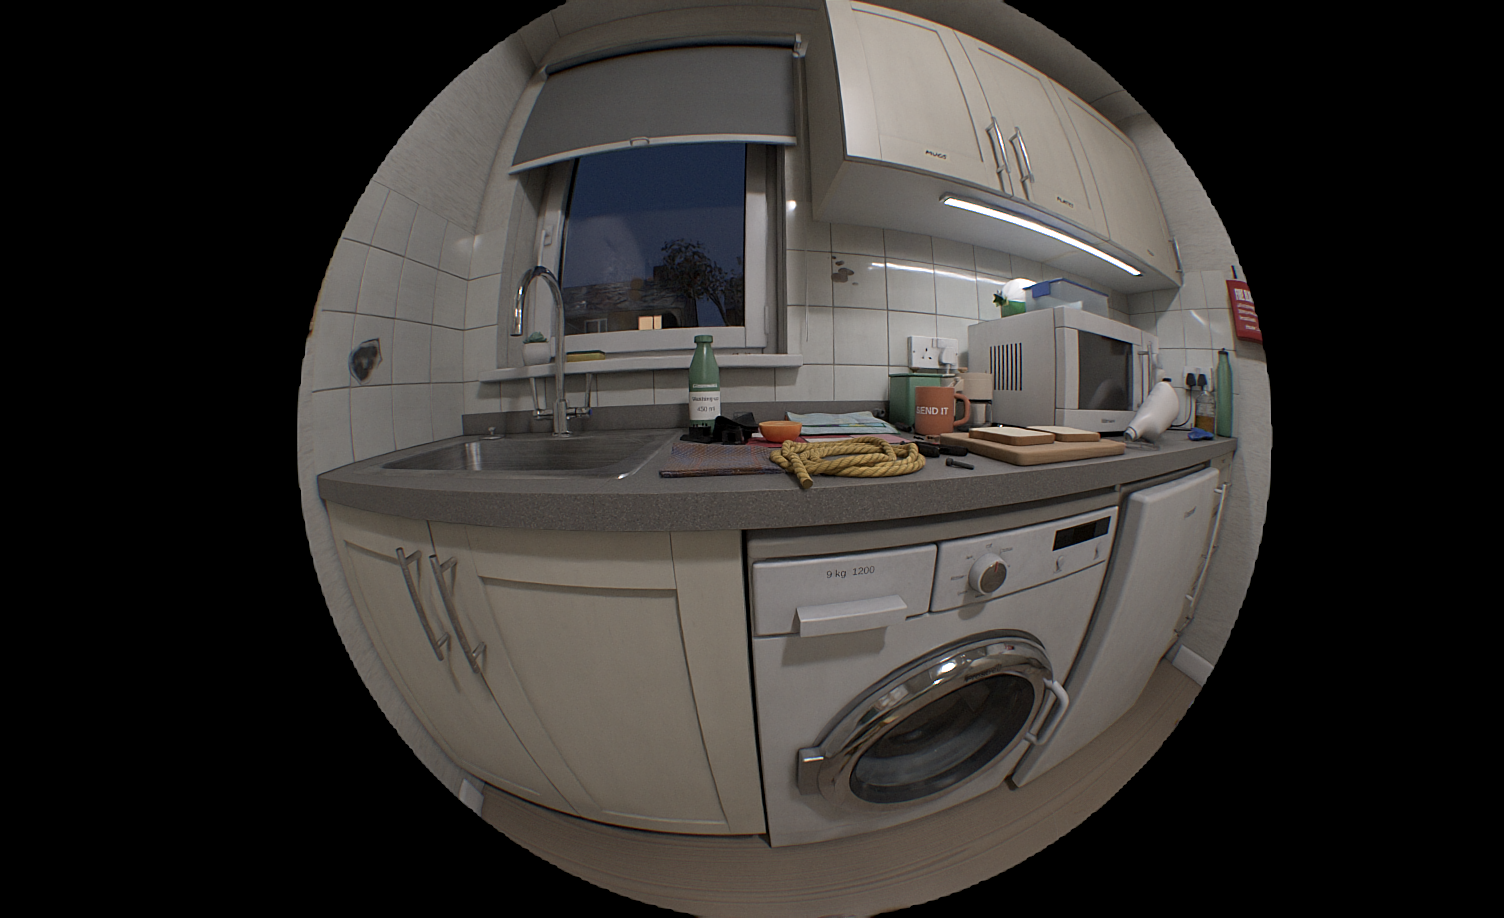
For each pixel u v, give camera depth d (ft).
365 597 0.982
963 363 3.242
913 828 1.655
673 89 2.462
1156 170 2.020
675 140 2.543
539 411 2.402
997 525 1.341
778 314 3.460
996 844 1.142
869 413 2.902
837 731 1.317
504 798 1.327
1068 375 1.944
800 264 2.935
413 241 1.583
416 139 0.932
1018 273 3.214
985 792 1.839
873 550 1.297
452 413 2.481
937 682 1.264
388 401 1.632
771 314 3.517
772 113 2.635
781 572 1.230
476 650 1.036
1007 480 1.234
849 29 1.682
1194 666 1.622
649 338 3.322
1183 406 2.765
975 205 2.232
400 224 1.337
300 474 0.483
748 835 1.722
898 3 1.859
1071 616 1.533
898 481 1.181
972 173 1.975
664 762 1.324
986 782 1.761
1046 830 0.979
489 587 1.113
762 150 3.192
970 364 3.030
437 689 1.112
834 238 2.940
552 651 1.180
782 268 3.108
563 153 2.394
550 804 1.280
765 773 1.394
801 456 1.469
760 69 2.538
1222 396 1.920
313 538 0.571
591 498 1.046
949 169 1.953
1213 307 1.953
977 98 1.891
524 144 2.310
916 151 1.909
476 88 1.299
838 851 1.527
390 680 0.983
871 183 2.195
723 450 1.601
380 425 1.545
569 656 1.192
